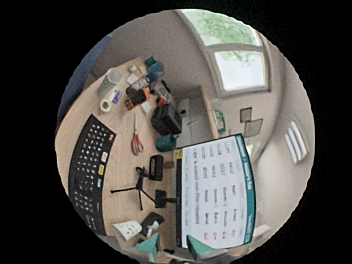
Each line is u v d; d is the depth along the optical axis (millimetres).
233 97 1026
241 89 935
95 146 197
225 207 261
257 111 1119
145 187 384
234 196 271
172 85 906
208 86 909
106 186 206
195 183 364
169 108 539
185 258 167
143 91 332
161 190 472
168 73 782
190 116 846
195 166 405
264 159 2113
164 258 167
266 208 1431
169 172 616
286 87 536
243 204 235
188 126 762
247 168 303
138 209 290
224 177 329
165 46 520
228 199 274
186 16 208
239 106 1097
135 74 449
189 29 353
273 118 1172
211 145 426
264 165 2117
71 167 87
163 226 363
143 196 350
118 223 164
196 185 358
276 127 1263
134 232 158
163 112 536
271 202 1250
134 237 174
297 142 554
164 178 545
